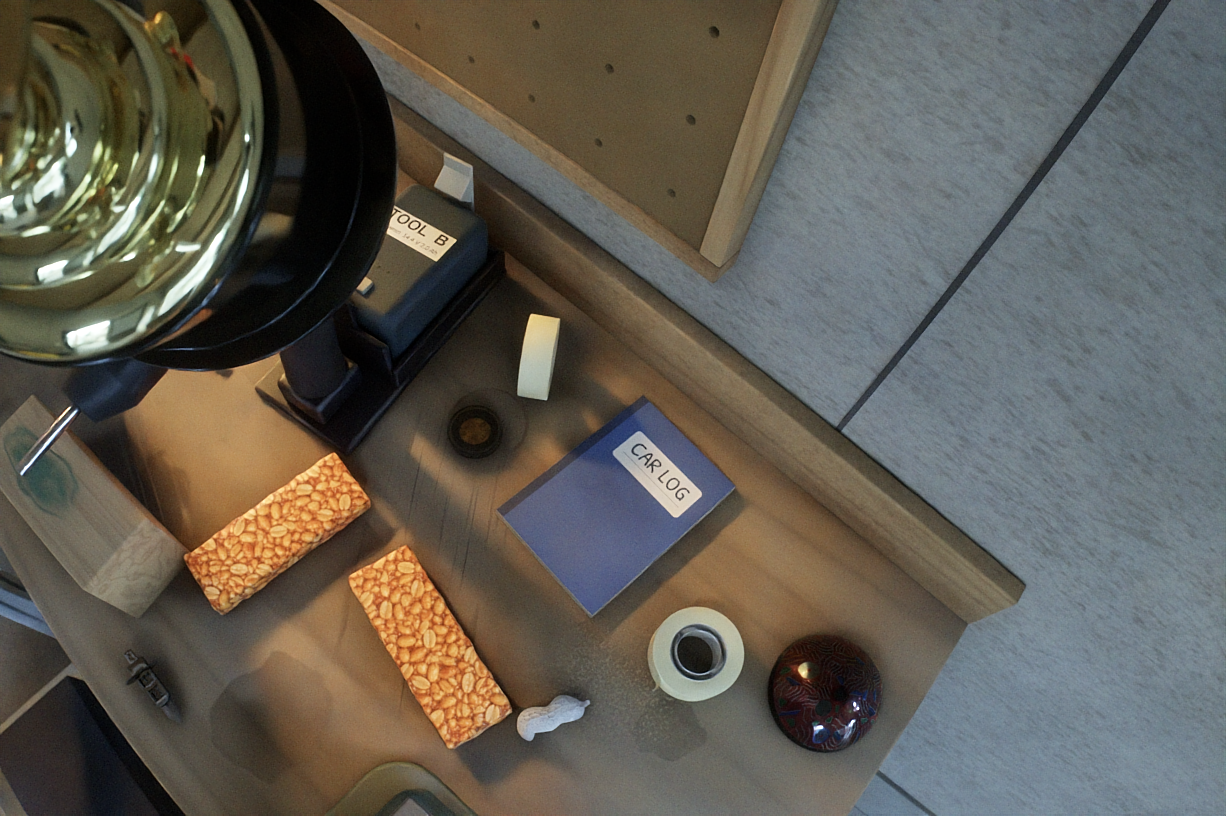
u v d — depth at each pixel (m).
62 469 0.369
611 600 0.455
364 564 0.444
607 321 0.538
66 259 0.065
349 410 0.483
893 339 0.385
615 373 0.534
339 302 0.133
